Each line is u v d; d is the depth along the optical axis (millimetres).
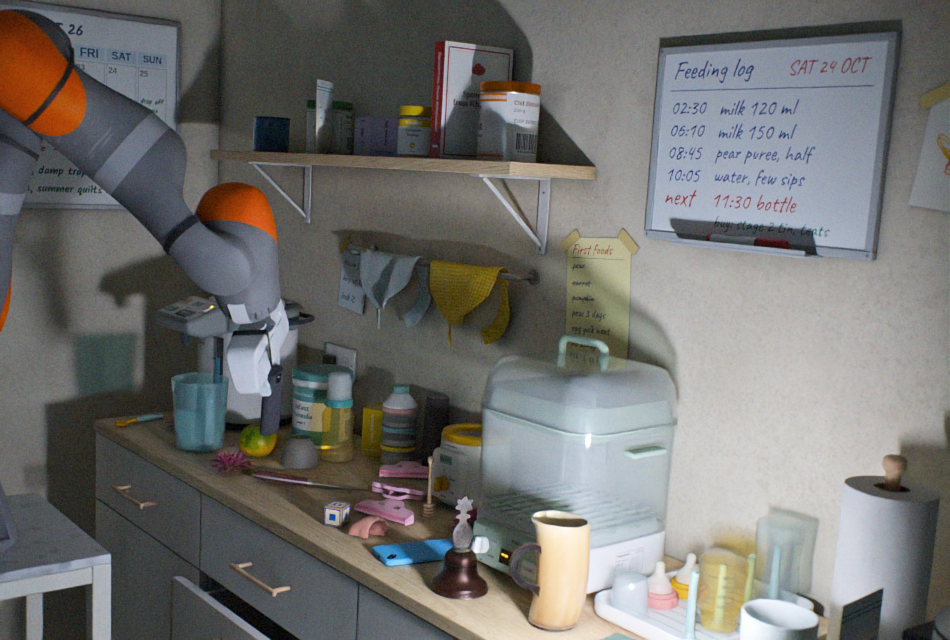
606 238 1847
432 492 1965
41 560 1659
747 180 1609
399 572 1629
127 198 1580
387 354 2370
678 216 1713
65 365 2759
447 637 1485
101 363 2818
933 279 1408
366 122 2145
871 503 1298
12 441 2705
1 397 2671
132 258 2826
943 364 1404
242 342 1690
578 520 1481
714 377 1689
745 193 1613
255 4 2731
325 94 2250
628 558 1599
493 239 2076
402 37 2263
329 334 2549
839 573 1347
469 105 1947
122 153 1547
